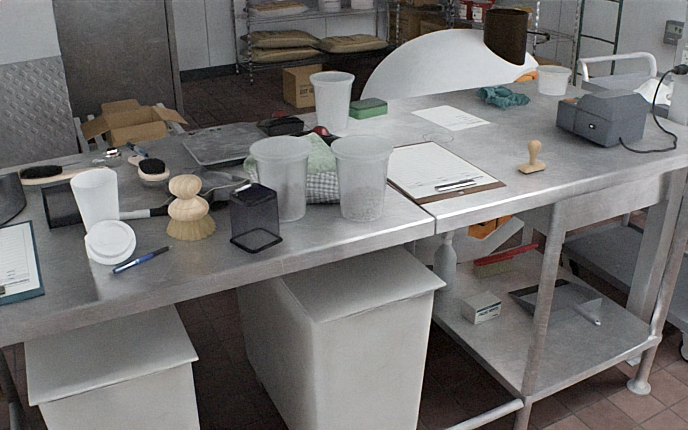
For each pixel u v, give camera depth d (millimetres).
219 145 1561
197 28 5675
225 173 1411
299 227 1230
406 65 2824
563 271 2322
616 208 1677
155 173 1383
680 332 2338
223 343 2359
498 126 1753
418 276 1464
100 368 1181
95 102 4039
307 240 1183
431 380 2157
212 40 5785
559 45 4937
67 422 1151
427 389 2117
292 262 1145
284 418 1834
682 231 1777
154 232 1221
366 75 5886
